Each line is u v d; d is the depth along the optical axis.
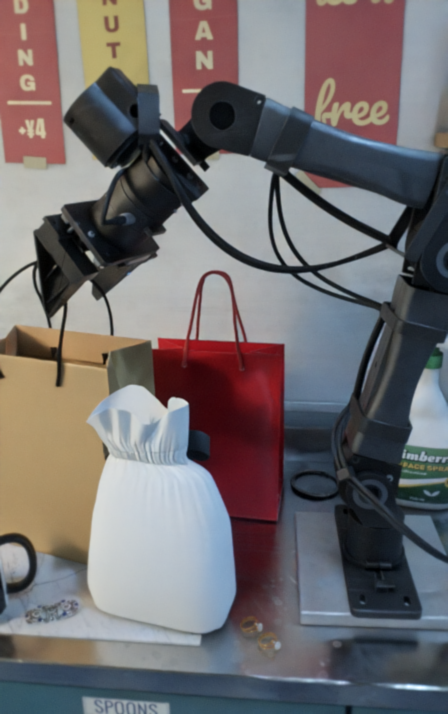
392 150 0.532
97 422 0.577
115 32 0.792
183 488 0.578
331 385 0.934
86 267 0.587
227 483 0.806
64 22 0.795
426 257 0.551
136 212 0.573
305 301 0.892
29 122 0.840
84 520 0.703
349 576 0.670
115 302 0.919
